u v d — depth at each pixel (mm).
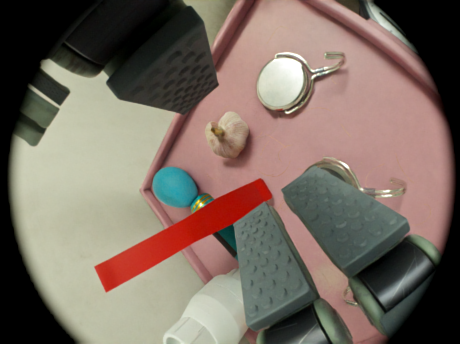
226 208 185
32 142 148
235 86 254
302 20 196
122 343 229
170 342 204
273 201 252
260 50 228
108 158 444
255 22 224
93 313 235
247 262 61
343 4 771
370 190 161
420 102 154
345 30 177
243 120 256
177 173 285
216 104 274
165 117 747
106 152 452
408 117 163
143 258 136
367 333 209
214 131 201
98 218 335
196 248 345
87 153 415
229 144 231
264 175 253
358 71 179
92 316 231
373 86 174
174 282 338
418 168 164
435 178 157
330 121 202
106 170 417
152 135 613
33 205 274
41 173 318
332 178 67
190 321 202
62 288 230
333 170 182
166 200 281
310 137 215
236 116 233
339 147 201
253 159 257
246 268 60
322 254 228
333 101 197
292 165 231
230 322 208
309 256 237
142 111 679
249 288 52
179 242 148
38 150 341
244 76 245
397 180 167
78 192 343
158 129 658
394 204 181
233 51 247
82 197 342
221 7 1101
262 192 233
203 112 288
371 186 190
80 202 333
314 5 181
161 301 302
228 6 1076
